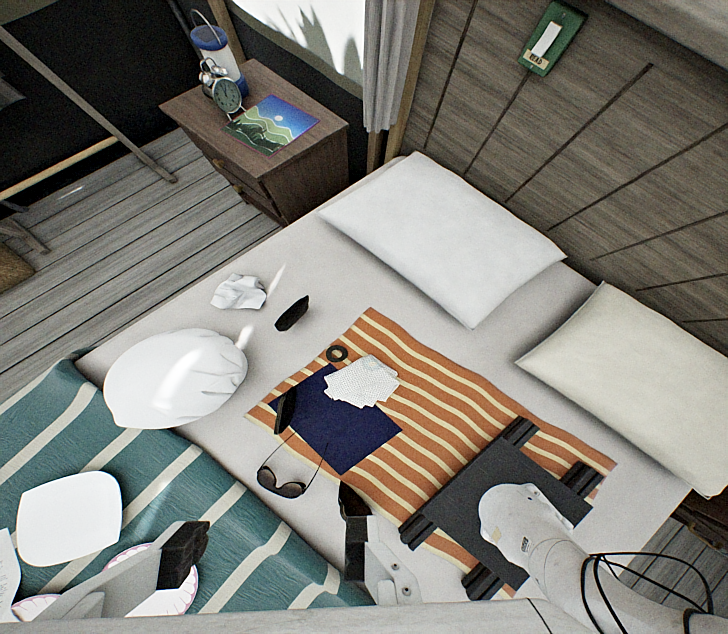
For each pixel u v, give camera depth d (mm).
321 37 753
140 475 571
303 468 594
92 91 1098
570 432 638
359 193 627
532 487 555
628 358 549
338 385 606
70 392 578
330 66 816
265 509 558
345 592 507
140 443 581
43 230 1248
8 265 1106
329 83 880
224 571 543
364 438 610
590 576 352
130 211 1289
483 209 602
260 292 652
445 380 647
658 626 278
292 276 685
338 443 605
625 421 551
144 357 449
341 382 604
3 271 1103
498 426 631
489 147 612
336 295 680
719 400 534
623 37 356
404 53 508
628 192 506
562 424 641
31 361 1126
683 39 308
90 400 583
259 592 539
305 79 938
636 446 639
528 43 412
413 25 465
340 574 537
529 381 659
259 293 659
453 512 547
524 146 559
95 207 1285
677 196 462
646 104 394
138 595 86
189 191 1326
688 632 265
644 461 633
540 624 62
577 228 640
